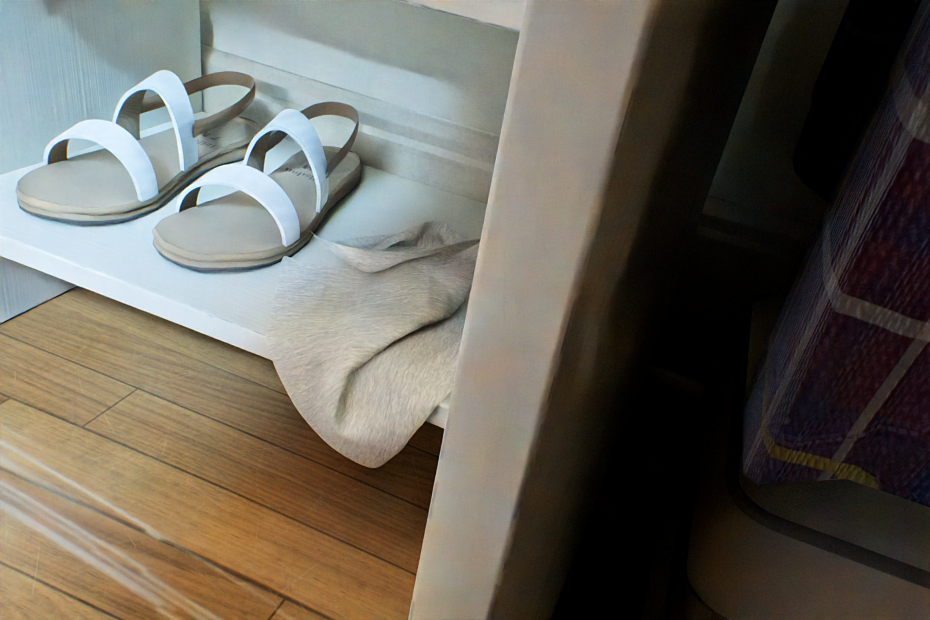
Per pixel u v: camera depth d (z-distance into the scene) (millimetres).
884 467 194
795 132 660
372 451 505
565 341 146
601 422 340
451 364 513
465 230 708
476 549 176
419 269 601
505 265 143
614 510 625
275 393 679
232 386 679
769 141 670
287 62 811
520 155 133
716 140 461
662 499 645
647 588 524
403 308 546
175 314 546
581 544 589
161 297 544
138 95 688
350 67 787
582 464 312
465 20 724
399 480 614
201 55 835
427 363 512
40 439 596
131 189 642
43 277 726
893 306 176
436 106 769
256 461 608
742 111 668
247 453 614
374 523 574
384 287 574
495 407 157
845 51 464
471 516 172
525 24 124
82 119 708
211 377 685
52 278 736
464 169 766
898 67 181
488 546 174
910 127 162
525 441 158
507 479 164
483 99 748
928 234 168
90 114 714
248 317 538
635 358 445
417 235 638
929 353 181
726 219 696
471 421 161
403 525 577
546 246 138
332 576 531
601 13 119
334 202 697
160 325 737
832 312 178
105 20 698
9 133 648
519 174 134
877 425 192
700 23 173
